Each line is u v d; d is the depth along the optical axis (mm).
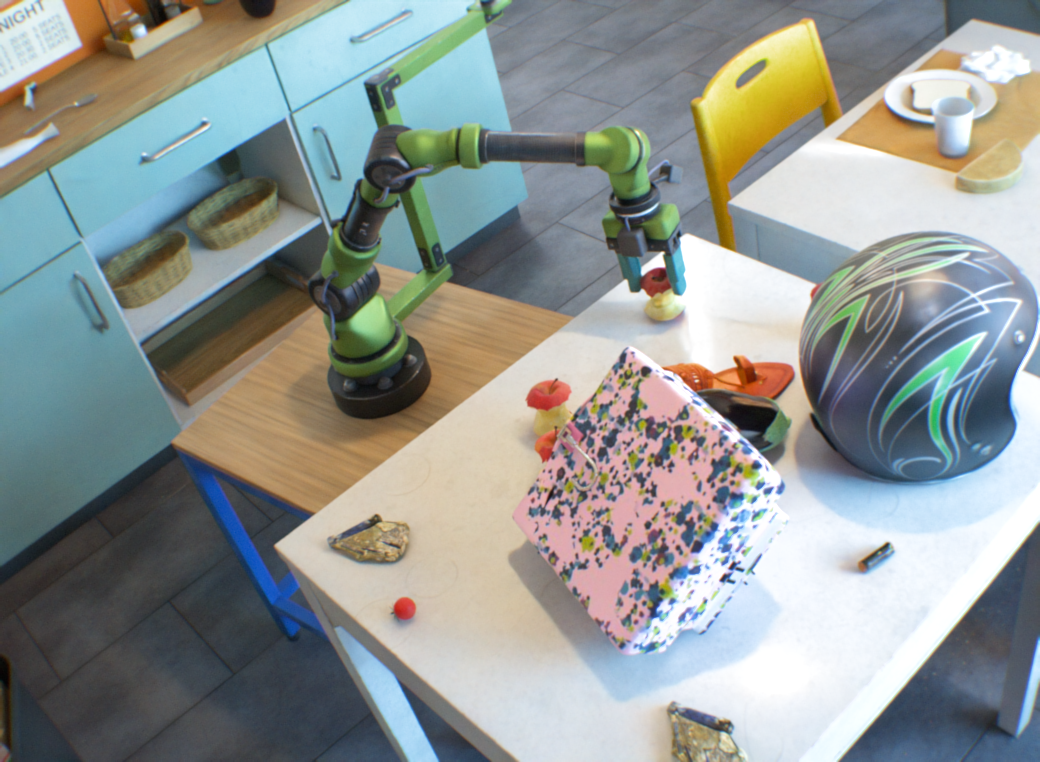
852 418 1224
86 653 2391
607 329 1635
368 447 1818
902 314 1163
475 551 1371
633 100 3728
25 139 2274
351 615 1336
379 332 1817
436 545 1392
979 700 1858
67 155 2263
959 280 1158
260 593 2205
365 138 2768
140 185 2412
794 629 1186
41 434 2476
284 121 2632
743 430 1325
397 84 1779
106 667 2349
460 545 1383
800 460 1366
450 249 3099
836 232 1693
